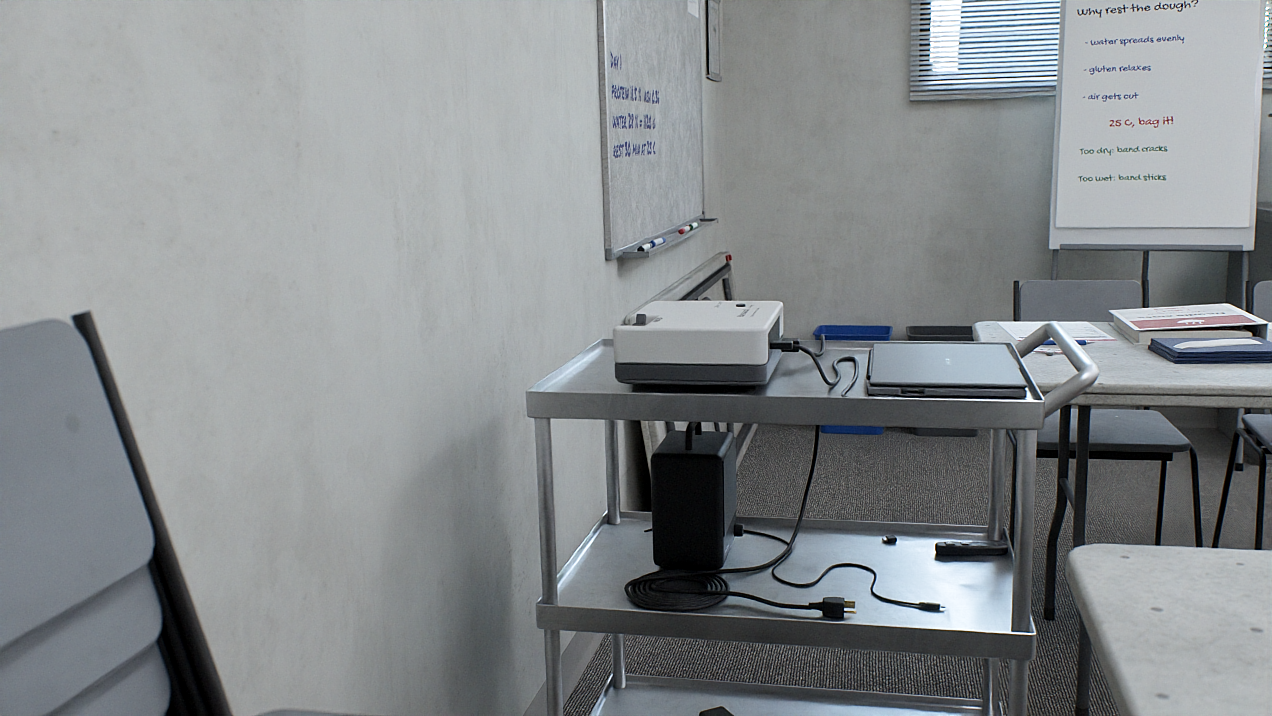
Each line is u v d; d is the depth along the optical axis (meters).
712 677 2.664
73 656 0.858
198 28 1.203
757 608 1.763
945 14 4.649
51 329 0.894
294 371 1.405
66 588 0.845
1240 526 3.565
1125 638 1.090
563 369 1.894
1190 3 4.144
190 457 1.199
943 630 1.634
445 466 1.887
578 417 1.691
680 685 2.234
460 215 1.939
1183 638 1.086
